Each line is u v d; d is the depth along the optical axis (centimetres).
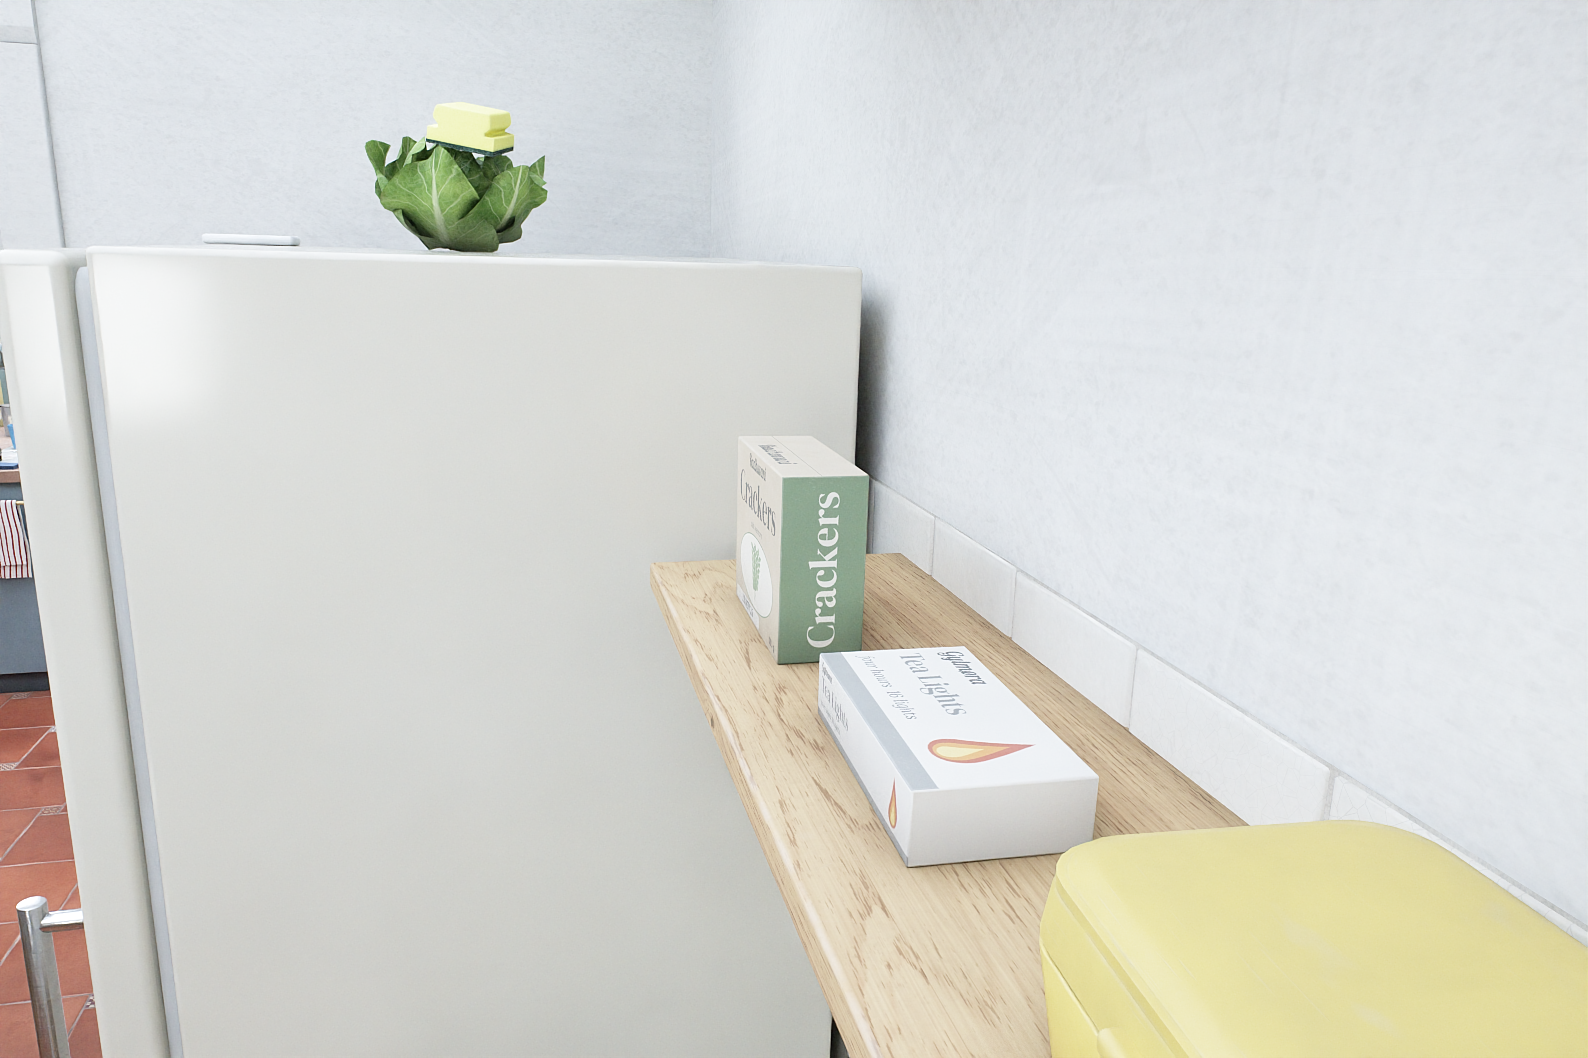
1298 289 47.7
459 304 88.4
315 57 163.6
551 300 90.0
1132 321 60.4
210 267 83.4
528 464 92.7
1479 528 39.1
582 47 172.2
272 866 95.5
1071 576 68.0
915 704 54.9
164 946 96.0
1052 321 69.3
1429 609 41.4
